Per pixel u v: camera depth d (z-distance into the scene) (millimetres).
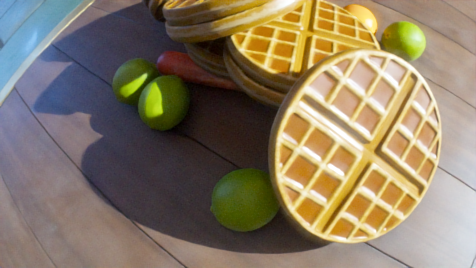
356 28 320
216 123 369
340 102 225
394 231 278
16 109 443
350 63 220
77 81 444
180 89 344
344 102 225
